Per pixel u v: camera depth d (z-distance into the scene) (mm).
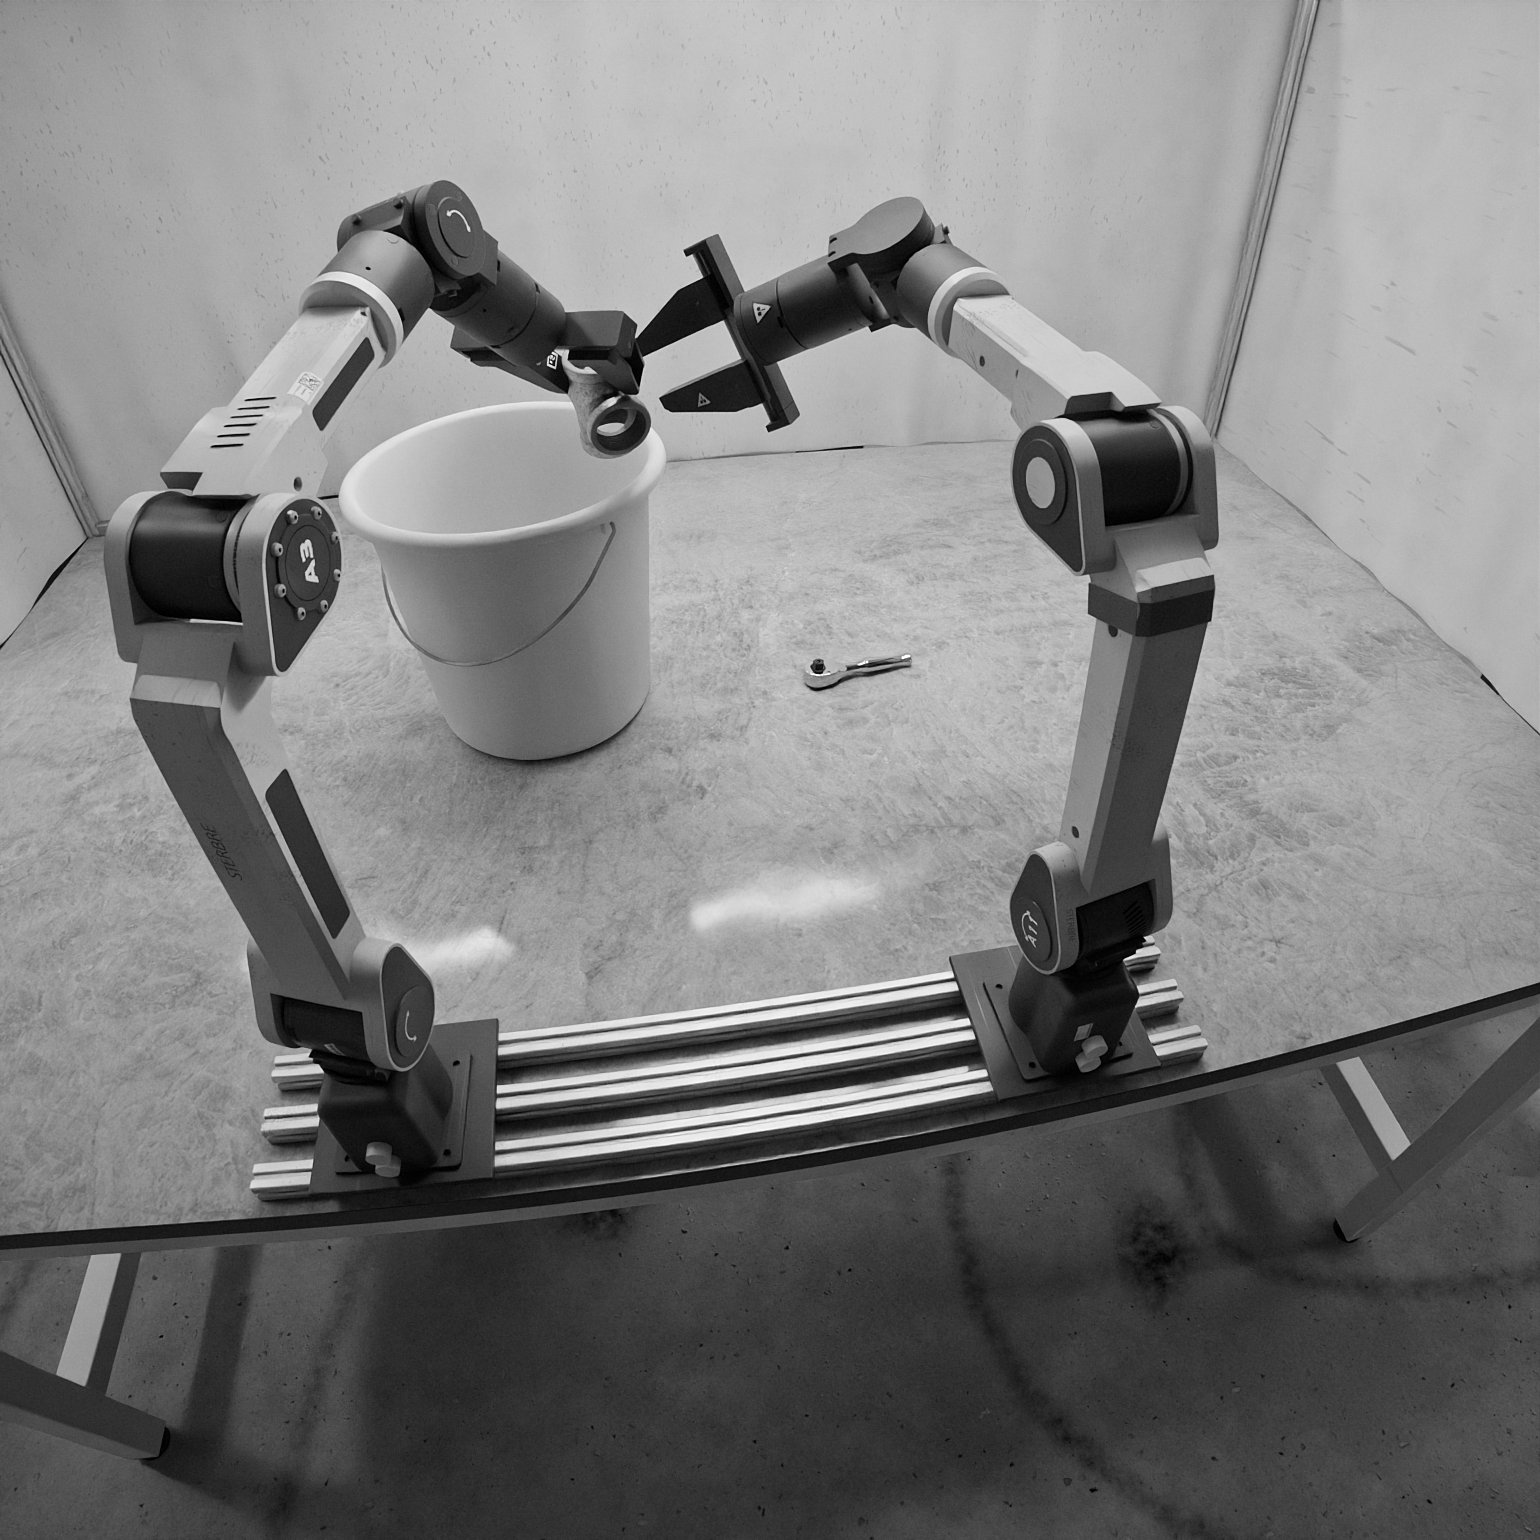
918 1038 684
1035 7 1097
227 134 1035
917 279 562
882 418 1476
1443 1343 1190
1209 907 795
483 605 779
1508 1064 987
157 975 728
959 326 539
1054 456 448
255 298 1176
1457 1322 1211
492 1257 1326
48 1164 598
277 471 394
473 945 764
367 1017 507
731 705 1001
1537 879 810
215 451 388
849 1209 1395
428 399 1318
